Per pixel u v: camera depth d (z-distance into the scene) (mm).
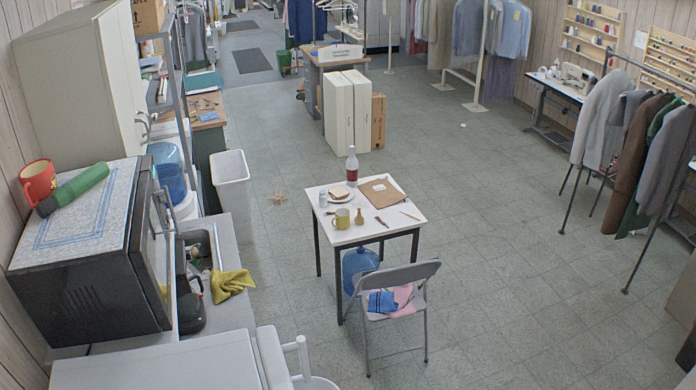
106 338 924
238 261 1931
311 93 5302
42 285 787
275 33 10152
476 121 5482
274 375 843
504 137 5088
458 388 2308
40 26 1110
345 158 4640
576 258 3219
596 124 2736
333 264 3242
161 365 840
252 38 9784
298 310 2851
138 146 1481
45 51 994
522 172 4378
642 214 2636
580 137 2776
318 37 6091
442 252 3342
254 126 5386
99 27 1032
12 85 944
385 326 2731
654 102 2199
